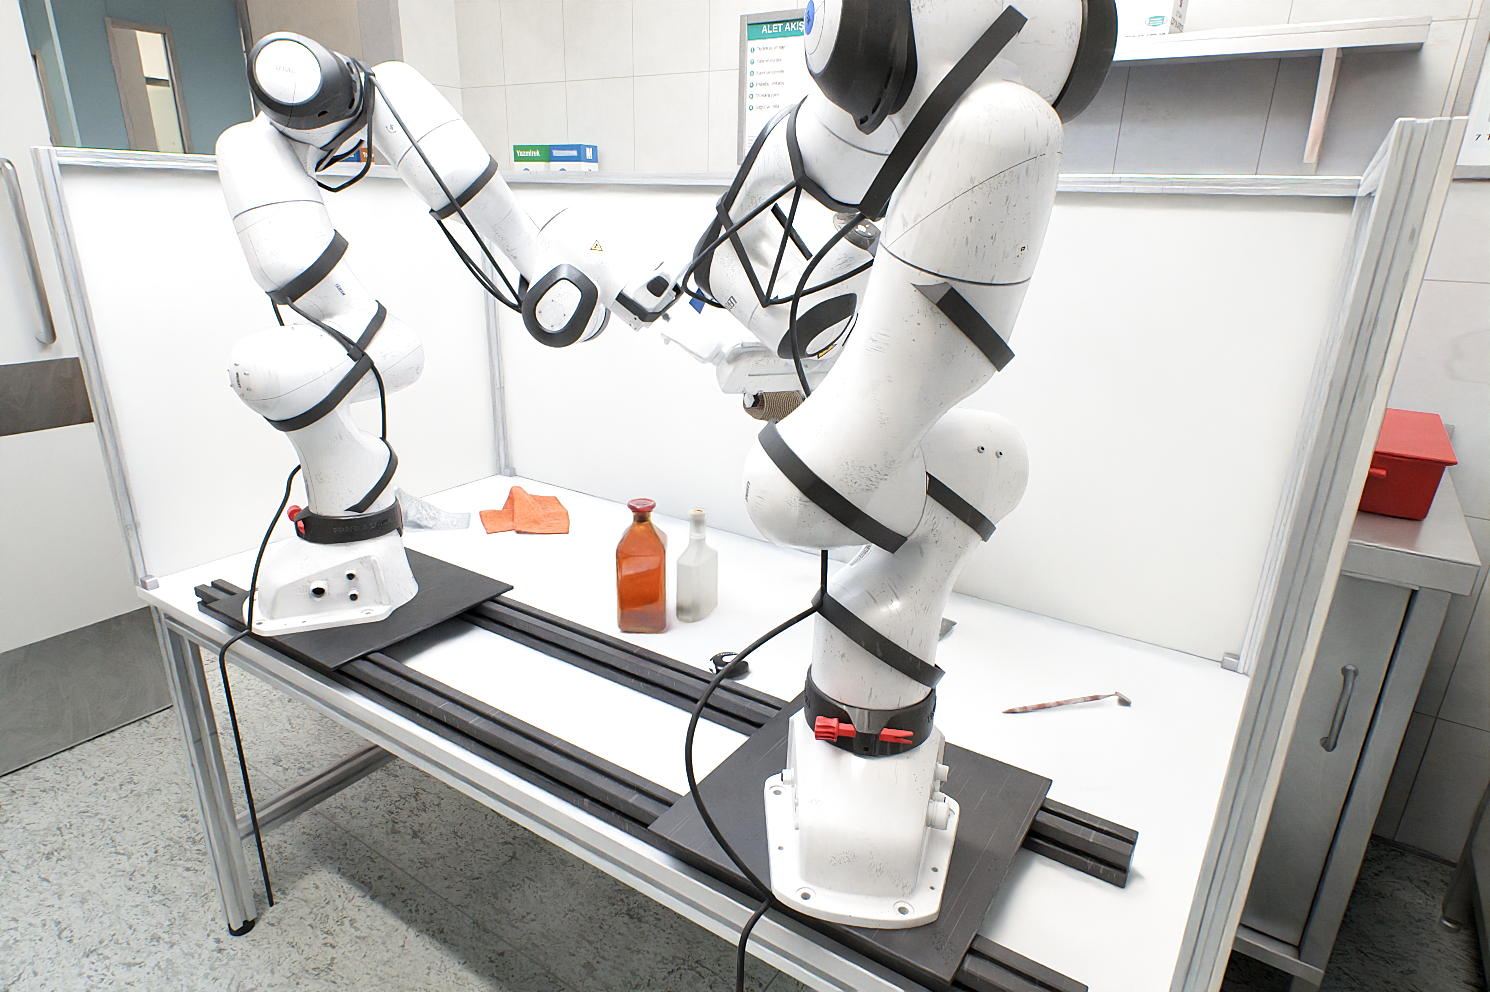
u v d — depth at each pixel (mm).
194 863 1748
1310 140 1496
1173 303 1120
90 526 2020
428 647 1192
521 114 2535
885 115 563
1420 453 1182
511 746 921
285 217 1046
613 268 1122
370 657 1084
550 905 1669
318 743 2137
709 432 1597
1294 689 470
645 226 1549
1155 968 718
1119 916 770
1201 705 1102
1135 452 1196
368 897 1676
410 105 1062
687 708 1055
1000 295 575
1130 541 1232
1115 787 941
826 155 733
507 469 1913
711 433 1595
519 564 1466
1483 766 1625
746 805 828
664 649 1203
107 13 2850
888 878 703
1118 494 1224
